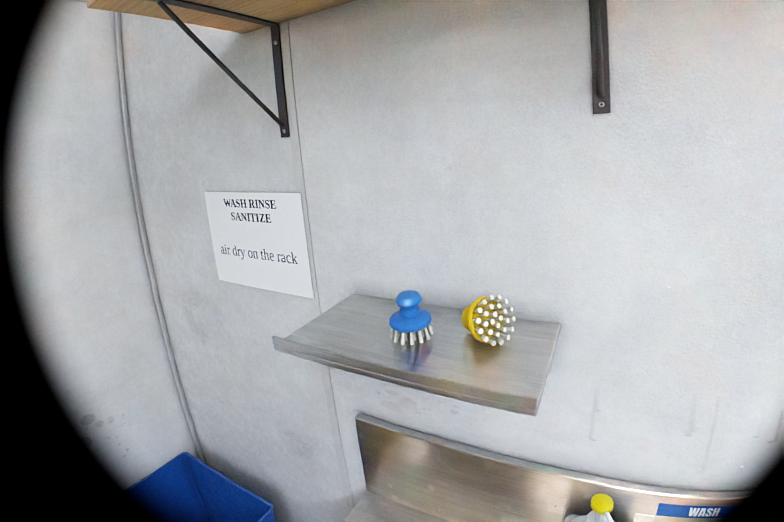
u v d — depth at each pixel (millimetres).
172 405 1378
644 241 629
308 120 891
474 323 647
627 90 603
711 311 598
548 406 752
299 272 980
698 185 581
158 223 1262
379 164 828
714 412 615
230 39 963
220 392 1280
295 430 1126
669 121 585
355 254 898
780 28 493
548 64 649
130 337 1253
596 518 626
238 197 1036
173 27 1064
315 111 878
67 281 1069
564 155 663
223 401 1284
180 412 1406
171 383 1384
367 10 778
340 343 690
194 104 1068
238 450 1314
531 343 650
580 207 665
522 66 668
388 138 807
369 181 846
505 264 742
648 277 635
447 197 771
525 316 742
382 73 788
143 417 1263
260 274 1050
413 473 910
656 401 658
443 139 754
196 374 1334
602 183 644
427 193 789
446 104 739
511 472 786
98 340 1147
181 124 1111
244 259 1070
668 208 605
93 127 1152
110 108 1202
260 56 925
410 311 687
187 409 1419
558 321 716
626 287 653
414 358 630
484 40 688
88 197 1142
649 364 655
